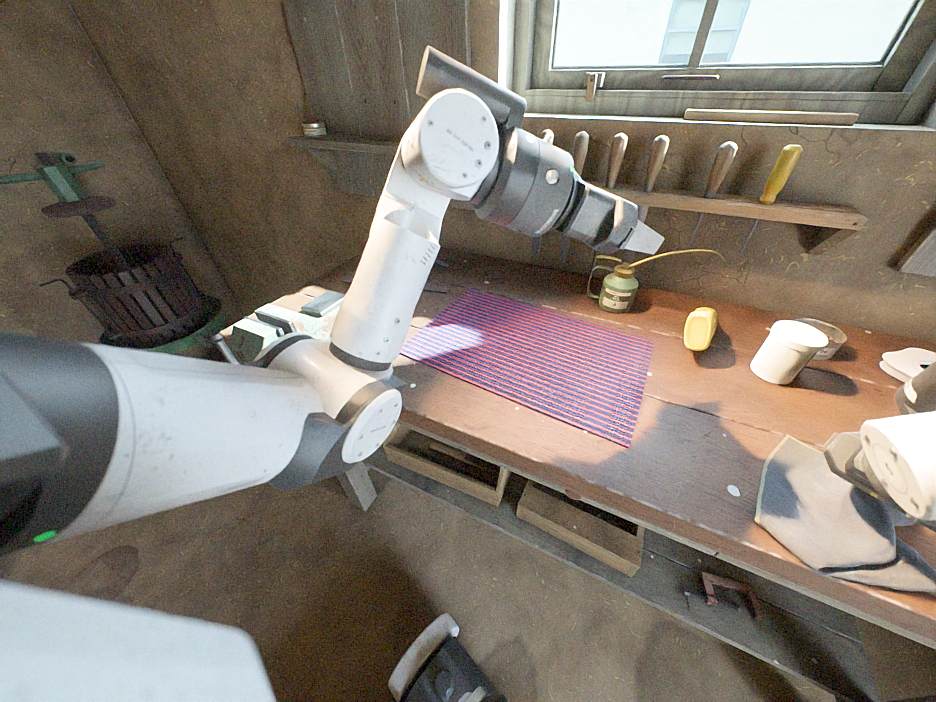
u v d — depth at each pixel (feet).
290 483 0.843
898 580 1.175
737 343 2.259
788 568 1.279
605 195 1.093
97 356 0.495
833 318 2.487
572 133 2.521
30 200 4.048
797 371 1.882
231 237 5.296
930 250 2.019
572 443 1.658
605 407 1.824
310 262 4.801
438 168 0.839
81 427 0.431
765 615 2.720
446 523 3.985
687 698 2.858
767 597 2.813
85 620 0.183
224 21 3.209
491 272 3.092
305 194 4.072
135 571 3.619
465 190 0.967
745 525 1.353
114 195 4.675
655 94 2.399
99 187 4.528
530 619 3.279
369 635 3.194
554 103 2.687
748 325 2.418
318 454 0.853
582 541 2.981
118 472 0.472
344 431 0.889
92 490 0.450
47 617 0.174
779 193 2.214
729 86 2.297
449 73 0.897
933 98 1.906
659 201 2.313
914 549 1.224
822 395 1.892
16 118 3.813
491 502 3.414
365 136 3.152
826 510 1.356
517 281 2.954
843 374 2.023
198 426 0.578
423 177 0.955
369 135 3.170
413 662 2.577
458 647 2.665
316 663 3.044
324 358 1.029
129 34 3.805
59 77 4.004
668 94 2.369
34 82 3.858
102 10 3.773
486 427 1.737
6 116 3.753
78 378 0.448
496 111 0.975
